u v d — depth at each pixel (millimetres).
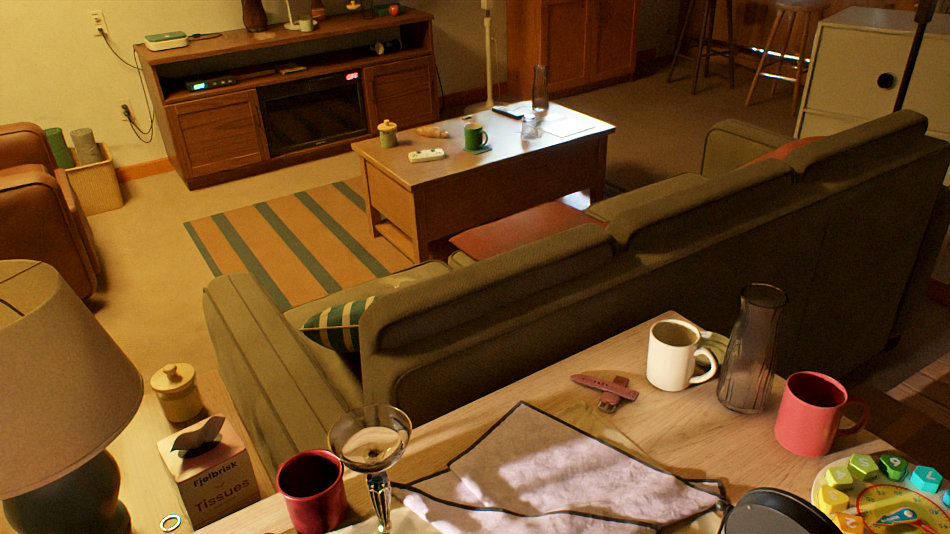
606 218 2406
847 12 3233
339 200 3590
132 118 3821
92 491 1028
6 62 3416
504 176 2886
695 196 1514
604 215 2417
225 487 1103
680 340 1161
